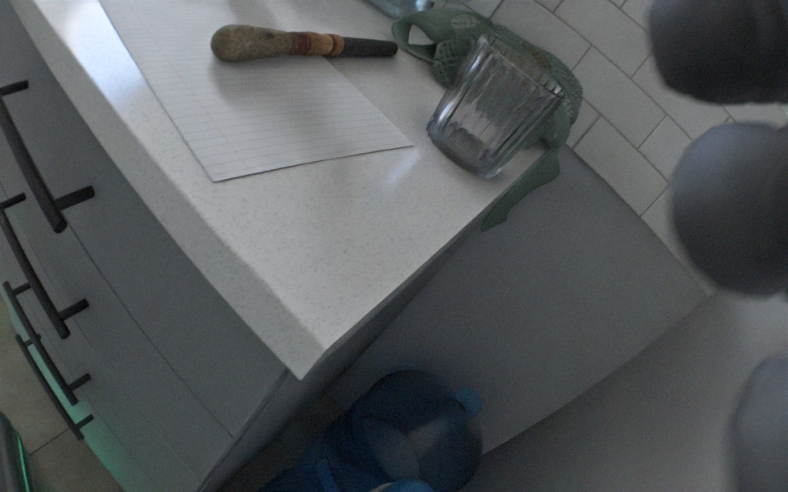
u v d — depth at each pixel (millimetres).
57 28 231
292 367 205
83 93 227
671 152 592
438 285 910
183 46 283
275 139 262
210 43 281
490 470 896
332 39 361
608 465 541
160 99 236
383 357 1060
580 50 611
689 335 605
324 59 369
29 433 739
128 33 263
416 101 402
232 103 266
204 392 309
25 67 318
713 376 469
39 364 719
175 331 297
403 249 255
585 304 762
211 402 309
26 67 317
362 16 509
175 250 259
